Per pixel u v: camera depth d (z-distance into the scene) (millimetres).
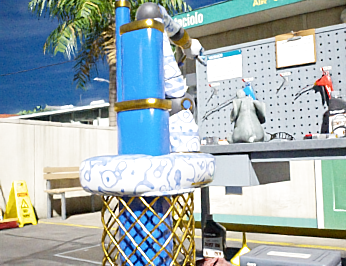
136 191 1157
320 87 1984
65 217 6188
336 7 4413
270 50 2138
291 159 1552
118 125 1279
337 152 1457
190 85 5239
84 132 7184
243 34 5034
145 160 1152
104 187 1195
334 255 1675
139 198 1171
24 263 3422
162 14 1482
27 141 6236
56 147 6673
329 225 4350
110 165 1177
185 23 4982
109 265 3278
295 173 4598
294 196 4593
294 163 4609
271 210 4739
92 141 7324
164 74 1297
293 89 2060
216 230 2053
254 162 1680
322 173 4416
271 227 2214
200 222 2470
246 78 2209
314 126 1993
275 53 2142
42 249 3994
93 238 4541
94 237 4603
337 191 4324
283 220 4641
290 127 2061
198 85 2380
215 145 1708
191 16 4937
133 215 1177
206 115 2341
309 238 4157
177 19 5053
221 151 1691
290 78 2071
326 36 1976
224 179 1691
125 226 1242
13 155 6026
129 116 1251
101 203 7404
